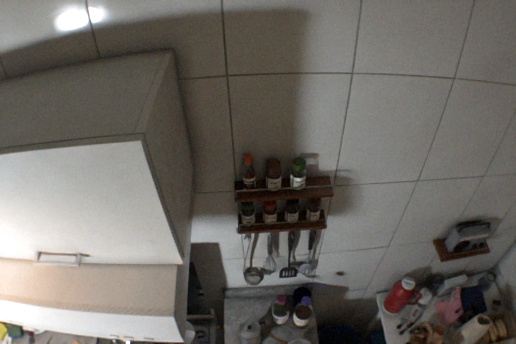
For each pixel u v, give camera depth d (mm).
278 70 795
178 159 770
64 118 554
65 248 701
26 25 627
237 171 1024
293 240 1246
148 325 680
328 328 1936
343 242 1337
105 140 503
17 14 601
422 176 1092
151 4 651
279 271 1467
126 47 717
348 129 935
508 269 1592
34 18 620
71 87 635
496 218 1338
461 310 1589
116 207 606
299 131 931
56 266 735
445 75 812
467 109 895
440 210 1242
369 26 718
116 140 502
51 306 657
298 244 1322
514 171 1112
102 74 663
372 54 771
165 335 700
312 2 676
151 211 618
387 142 976
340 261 1445
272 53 762
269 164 954
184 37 717
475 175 1109
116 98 589
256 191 1019
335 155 1002
